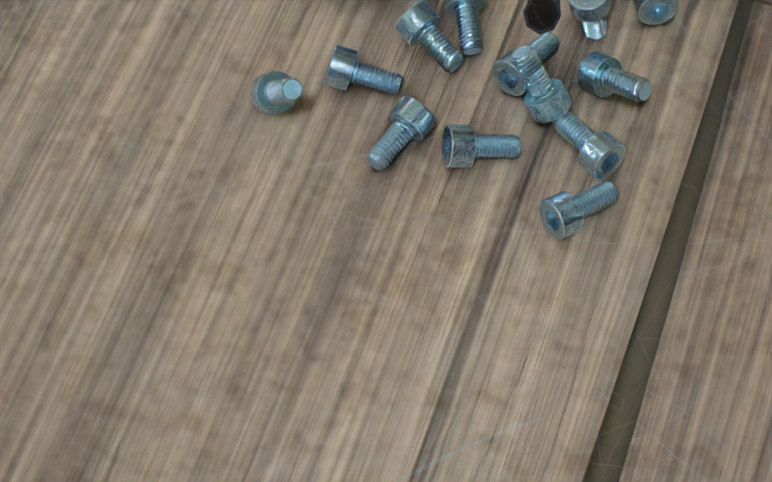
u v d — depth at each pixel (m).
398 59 0.374
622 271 0.349
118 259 0.349
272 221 0.354
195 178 0.359
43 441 0.329
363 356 0.339
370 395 0.335
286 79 0.350
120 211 0.355
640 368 0.342
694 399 0.334
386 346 0.340
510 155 0.359
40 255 0.350
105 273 0.348
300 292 0.346
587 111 0.368
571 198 0.346
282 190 0.358
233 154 0.362
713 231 0.353
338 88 0.366
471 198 0.357
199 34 0.377
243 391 0.335
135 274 0.348
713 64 0.375
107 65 0.373
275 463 0.328
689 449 0.329
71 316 0.343
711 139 0.368
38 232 0.352
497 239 0.352
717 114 0.372
